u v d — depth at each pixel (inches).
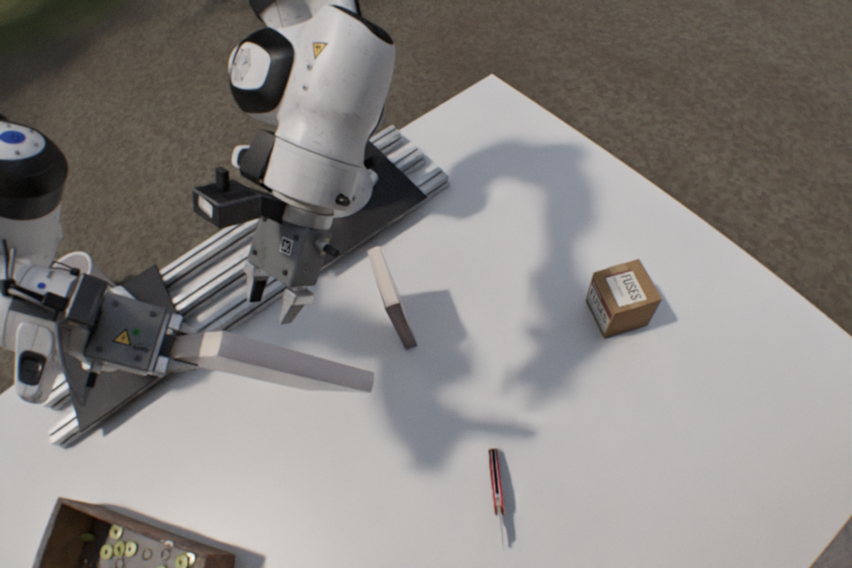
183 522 33.16
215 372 39.13
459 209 44.03
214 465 35.08
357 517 31.86
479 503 31.23
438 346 37.39
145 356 18.19
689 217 39.97
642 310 32.78
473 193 44.75
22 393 15.16
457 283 40.04
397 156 46.48
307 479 33.64
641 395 33.19
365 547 30.81
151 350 18.37
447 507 31.40
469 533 30.38
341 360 38.01
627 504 29.80
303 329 39.98
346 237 41.98
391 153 49.08
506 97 50.87
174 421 37.38
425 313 39.04
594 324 36.41
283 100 17.11
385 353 37.75
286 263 18.31
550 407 33.75
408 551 30.34
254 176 17.35
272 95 16.97
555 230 41.29
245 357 17.27
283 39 17.00
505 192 44.25
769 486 28.78
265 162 17.25
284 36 17.19
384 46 16.38
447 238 42.56
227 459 35.19
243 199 15.41
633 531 28.93
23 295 15.11
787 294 35.14
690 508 29.03
